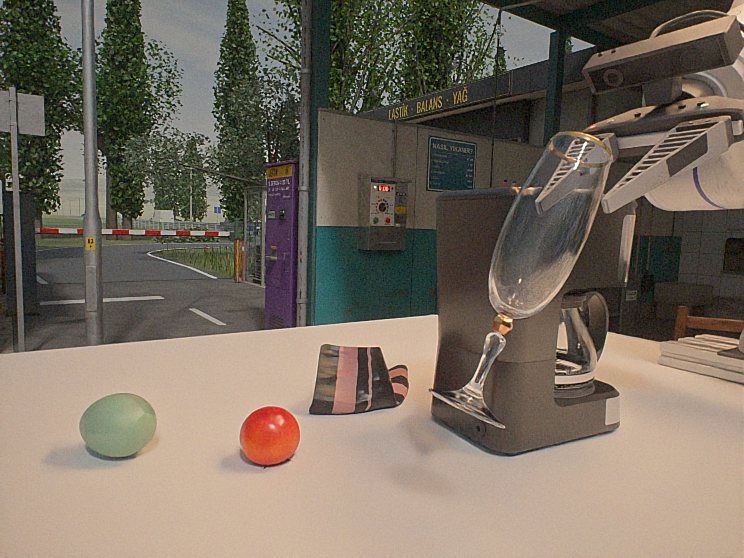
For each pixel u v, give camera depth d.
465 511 0.424
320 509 0.420
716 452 0.556
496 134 7.864
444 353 0.598
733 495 0.465
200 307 6.858
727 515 0.431
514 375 0.517
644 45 0.465
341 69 12.432
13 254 5.796
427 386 0.752
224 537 0.379
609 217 0.548
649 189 0.398
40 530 0.380
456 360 0.579
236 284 9.445
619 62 0.476
